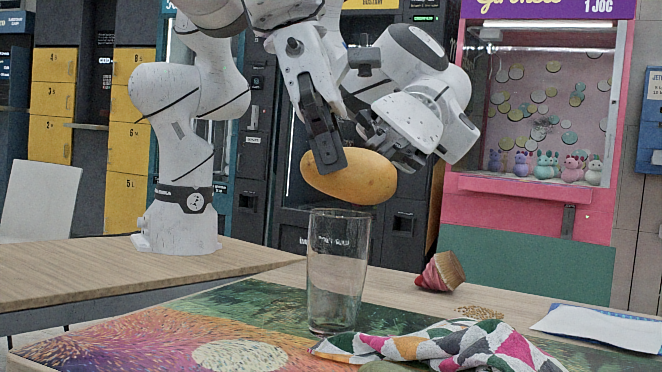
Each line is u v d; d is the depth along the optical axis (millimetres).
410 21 3061
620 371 679
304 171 645
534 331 814
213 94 1224
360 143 4050
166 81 1174
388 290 978
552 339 784
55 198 2161
